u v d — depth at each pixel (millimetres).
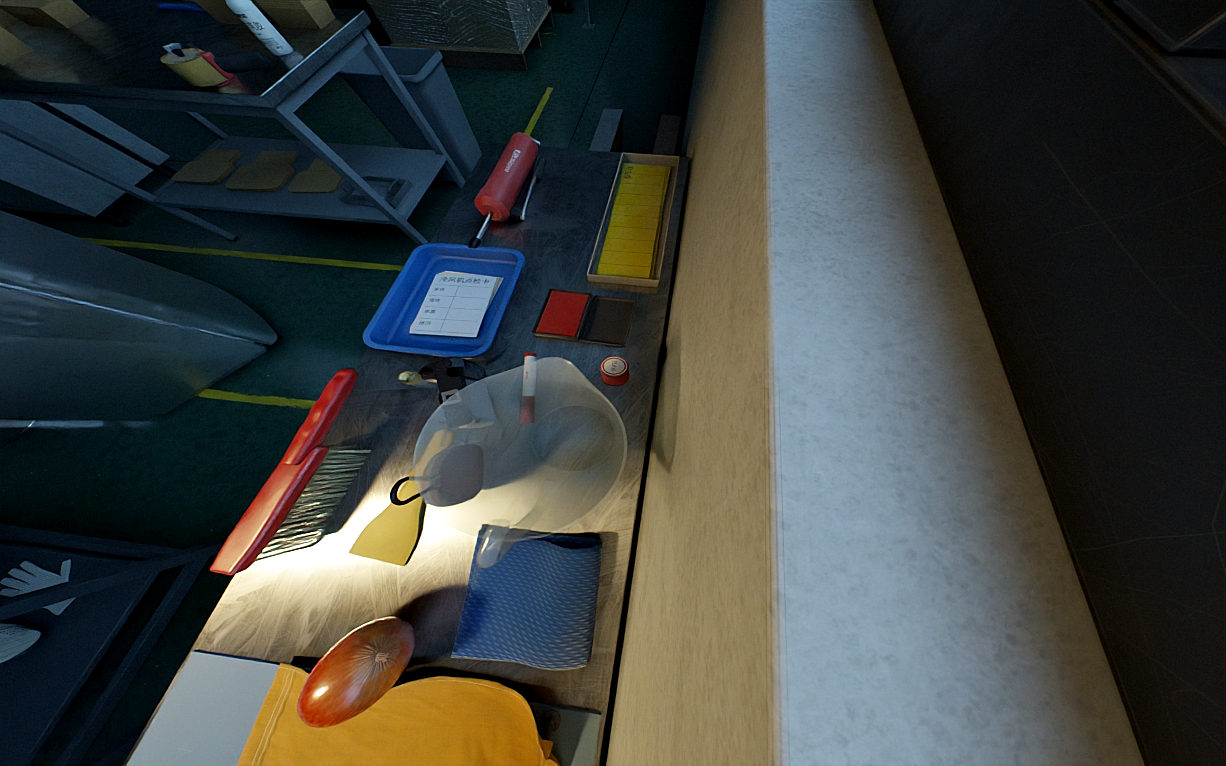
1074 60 77
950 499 68
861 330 86
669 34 2399
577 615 273
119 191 1502
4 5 830
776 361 82
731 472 95
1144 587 54
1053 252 74
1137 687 53
